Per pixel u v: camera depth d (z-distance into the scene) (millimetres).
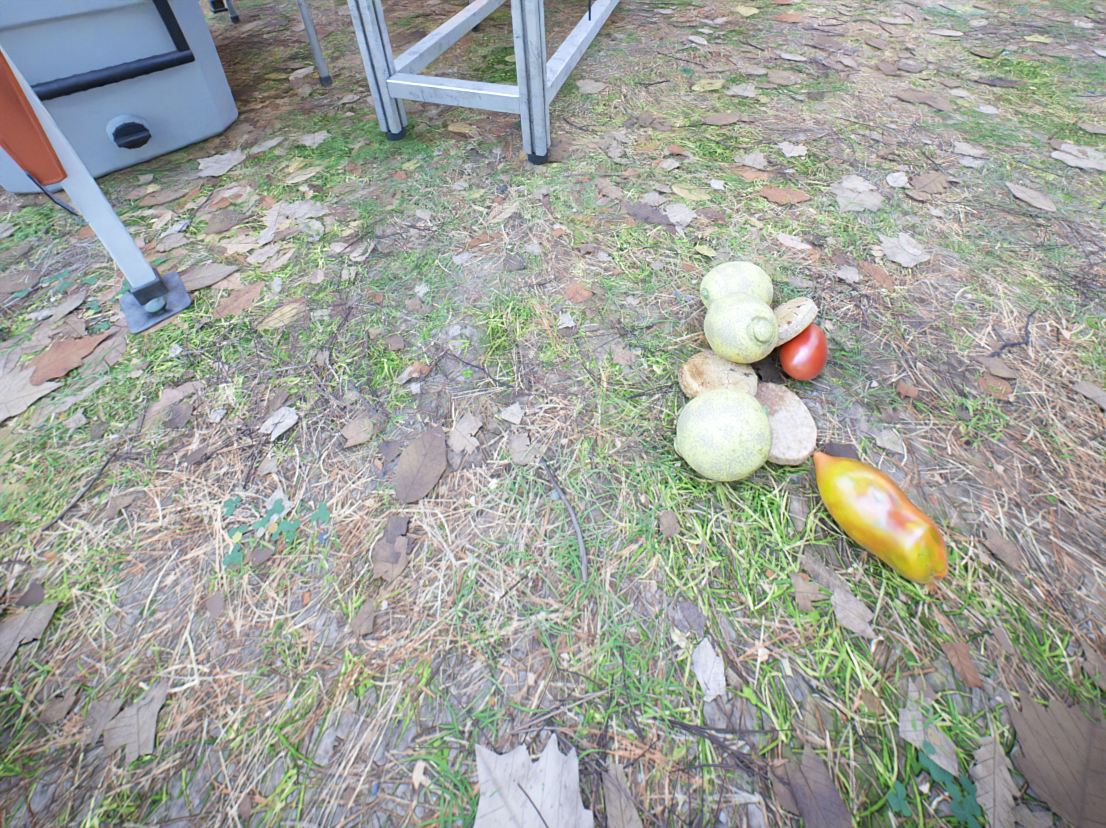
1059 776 373
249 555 478
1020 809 361
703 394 521
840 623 425
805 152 964
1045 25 1418
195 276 763
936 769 372
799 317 579
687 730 383
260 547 482
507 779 369
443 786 370
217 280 755
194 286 746
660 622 428
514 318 677
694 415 502
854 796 364
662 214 836
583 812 358
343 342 660
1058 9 1512
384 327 675
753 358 550
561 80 996
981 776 370
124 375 637
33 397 620
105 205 650
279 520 499
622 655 412
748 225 808
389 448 547
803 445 516
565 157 982
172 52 943
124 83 948
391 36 1545
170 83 997
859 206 836
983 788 366
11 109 550
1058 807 363
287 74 1346
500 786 367
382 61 957
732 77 1237
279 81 1320
